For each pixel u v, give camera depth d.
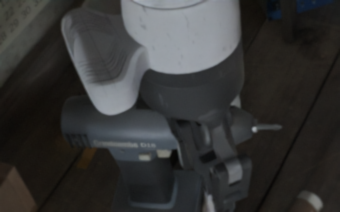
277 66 1.024
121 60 0.414
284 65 1.023
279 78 1.008
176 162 0.947
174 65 0.420
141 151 0.749
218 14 0.404
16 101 1.005
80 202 0.922
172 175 0.830
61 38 1.059
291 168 0.903
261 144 0.936
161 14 0.395
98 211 0.908
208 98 0.443
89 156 0.966
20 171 0.973
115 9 1.124
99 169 0.953
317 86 0.987
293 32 1.035
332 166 0.894
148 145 0.719
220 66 0.430
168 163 0.808
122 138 0.720
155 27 0.403
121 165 0.778
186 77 0.427
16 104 1.007
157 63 0.424
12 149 1.002
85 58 0.418
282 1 0.992
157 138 0.710
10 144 1.009
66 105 0.738
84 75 0.415
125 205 0.838
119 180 0.864
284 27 1.031
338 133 0.926
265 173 0.904
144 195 0.817
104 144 0.733
